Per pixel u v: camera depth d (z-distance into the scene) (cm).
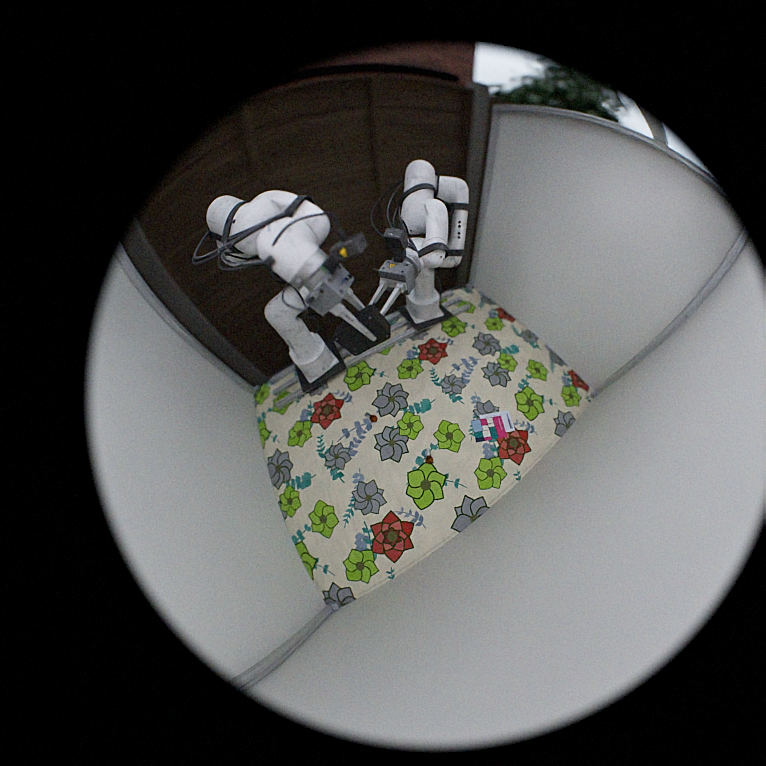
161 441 17.0
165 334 23.2
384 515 45.6
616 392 43.4
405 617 18.5
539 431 57.4
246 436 46.1
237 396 49.8
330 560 39.0
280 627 17.7
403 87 28.8
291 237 19.5
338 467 50.8
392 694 5.7
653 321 35.9
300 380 60.9
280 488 46.5
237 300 69.8
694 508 5.8
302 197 18.4
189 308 50.3
